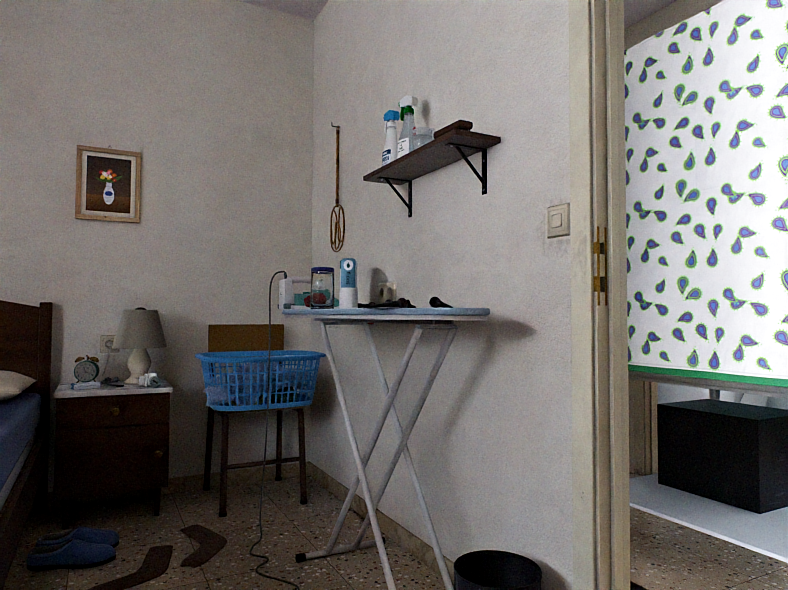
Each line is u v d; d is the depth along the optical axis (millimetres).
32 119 2519
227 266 2891
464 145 1670
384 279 2304
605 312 1330
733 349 1571
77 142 2598
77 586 1785
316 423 2976
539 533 1471
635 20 3140
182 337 2780
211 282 2852
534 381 1501
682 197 1726
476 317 1380
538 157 1506
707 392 3770
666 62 1781
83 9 2627
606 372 1325
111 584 1779
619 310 1336
